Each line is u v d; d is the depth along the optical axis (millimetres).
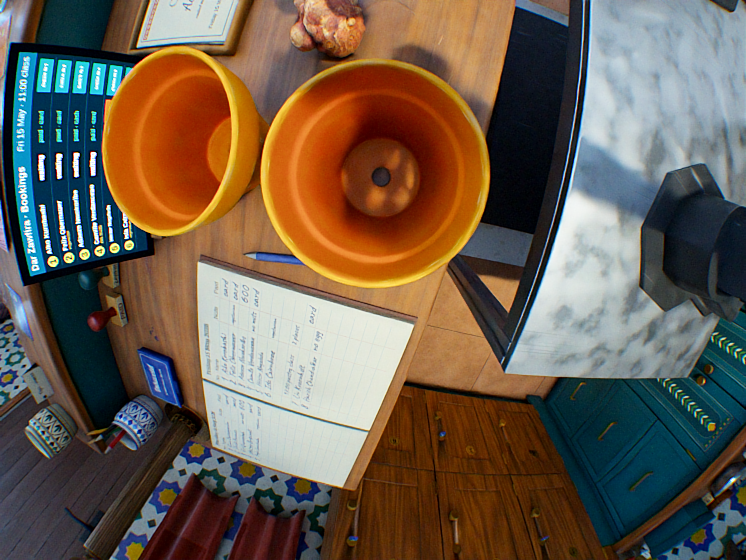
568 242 260
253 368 360
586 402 965
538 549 526
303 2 170
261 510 790
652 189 224
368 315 315
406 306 322
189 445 976
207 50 214
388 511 648
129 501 254
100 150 200
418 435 947
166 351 386
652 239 237
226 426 420
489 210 756
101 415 370
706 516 283
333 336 329
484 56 218
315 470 443
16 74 92
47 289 250
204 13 199
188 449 957
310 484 996
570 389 1095
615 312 284
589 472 784
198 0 192
